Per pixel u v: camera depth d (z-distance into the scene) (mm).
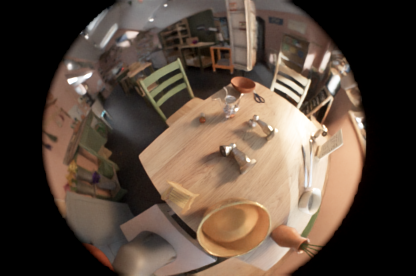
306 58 956
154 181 288
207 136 345
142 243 156
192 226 203
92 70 1620
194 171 293
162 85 668
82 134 553
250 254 106
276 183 227
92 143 929
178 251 207
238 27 458
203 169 292
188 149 332
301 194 171
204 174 284
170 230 282
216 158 304
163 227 290
